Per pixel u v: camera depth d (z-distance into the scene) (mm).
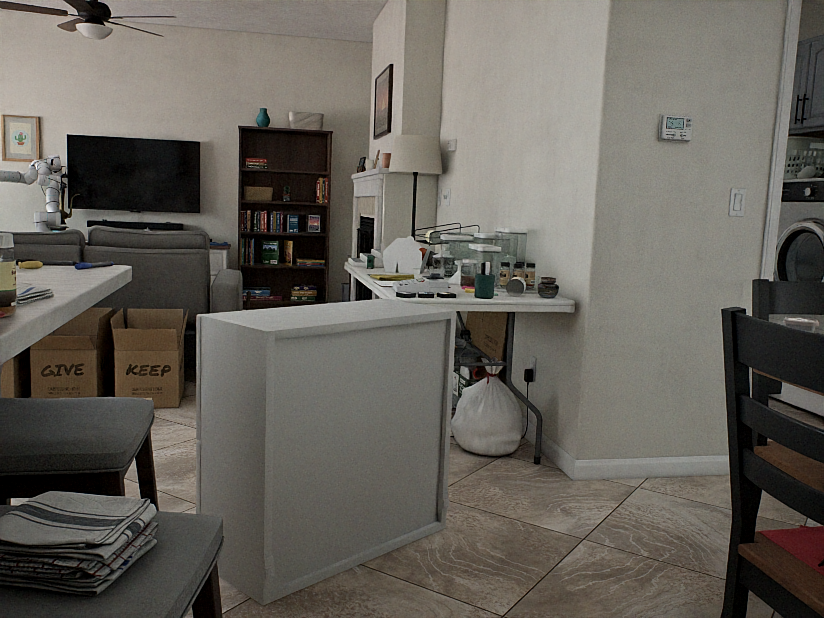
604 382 3103
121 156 7301
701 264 3118
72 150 7205
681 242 3086
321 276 7932
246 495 2081
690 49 2976
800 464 2010
